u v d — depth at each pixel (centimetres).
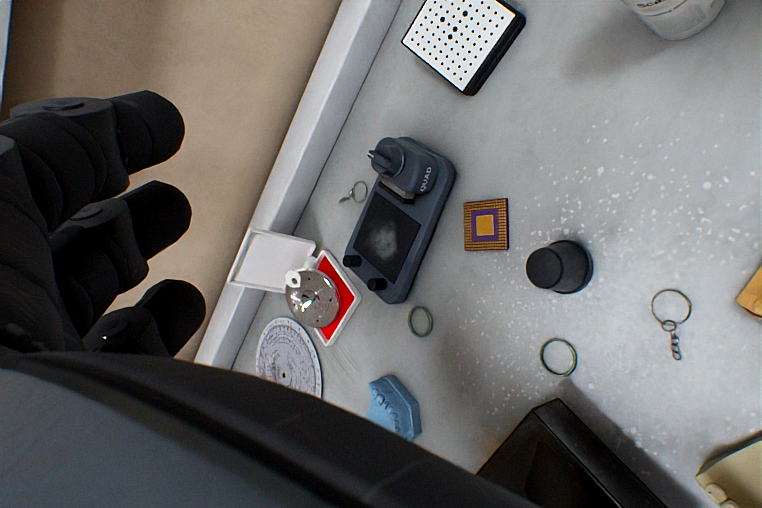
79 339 7.6
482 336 44.2
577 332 38.0
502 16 40.6
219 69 50.2
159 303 11.3
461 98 45.9
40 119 7.5
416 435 48.9
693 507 32.5
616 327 36.0
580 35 37.9
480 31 41.9
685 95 32.8
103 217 9.8
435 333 48.0
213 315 72.3
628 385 35.3
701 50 32.2
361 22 50.0
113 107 8.7
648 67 34.4
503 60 42.7
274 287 62.3
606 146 36.5
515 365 41.8
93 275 8.8
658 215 34.0
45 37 40.3
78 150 7.6
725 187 31.2
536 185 40.5
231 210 63.1
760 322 30.0
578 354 38.0
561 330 38.9
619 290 35.8
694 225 32.4
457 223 46.2
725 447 31.2
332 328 58.7
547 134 39.8
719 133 31.5
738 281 30.7
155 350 10.6
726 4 31.2
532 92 40.8
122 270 9.7
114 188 8.8
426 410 48.7
